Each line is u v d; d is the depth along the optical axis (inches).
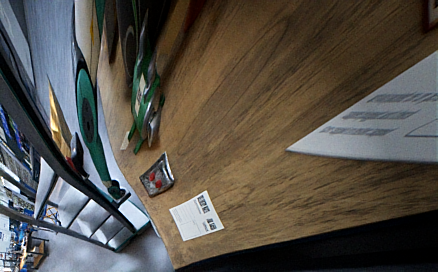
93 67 13.21
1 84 10.95
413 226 17.70
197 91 11.94
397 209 7.01
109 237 43.10
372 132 7.51
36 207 22.55
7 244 300.89
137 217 44.99
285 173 8.16
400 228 18.00
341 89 8.19
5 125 130.99
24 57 208.00
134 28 15.60
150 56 13.77
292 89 8.94
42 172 22.19
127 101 18.16
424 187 6.95
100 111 75.49
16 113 11.50
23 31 202.75
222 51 11.45
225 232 8.81
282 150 8.43
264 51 10.04
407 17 8.04
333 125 7.94
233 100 10.26
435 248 16.35
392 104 7.53
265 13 10.50
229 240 8.65
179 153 11.81
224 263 27.92
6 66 12.04
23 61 209.14
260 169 8.61
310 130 8.22
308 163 7.95
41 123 13.43
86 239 36.92
